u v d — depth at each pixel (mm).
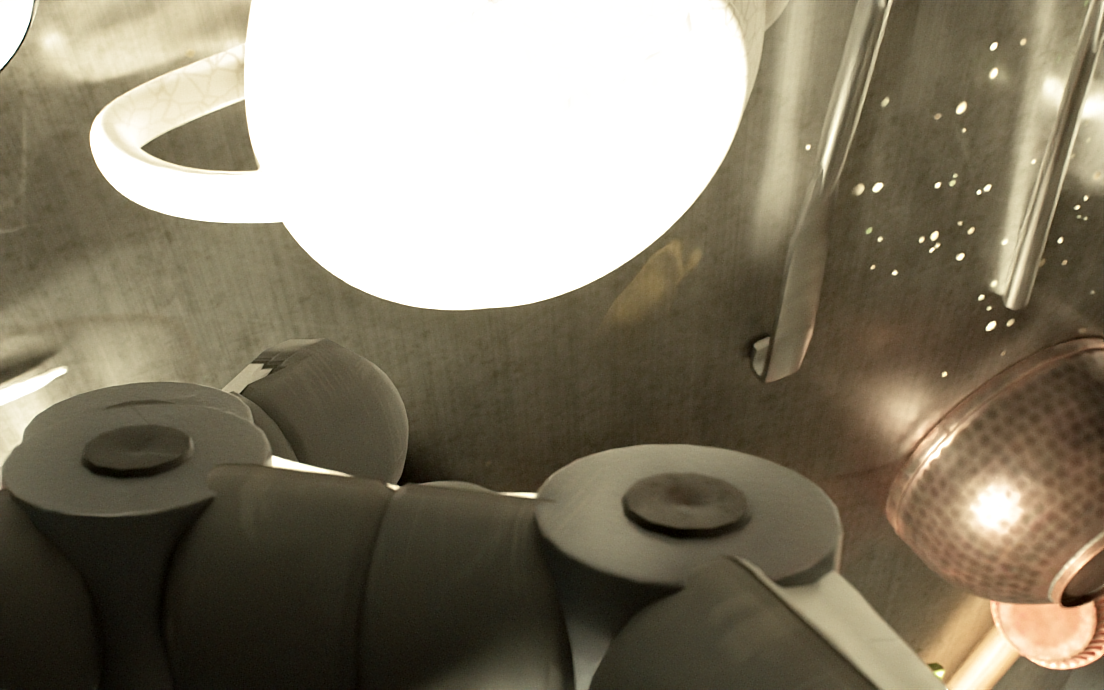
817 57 471
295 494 83
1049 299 667
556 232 343
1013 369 695
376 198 311
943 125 530
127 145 332
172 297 414
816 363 609
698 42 321
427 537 80
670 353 553
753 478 85
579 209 341
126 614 83
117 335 414
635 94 322
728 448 626
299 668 80
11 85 342
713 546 77
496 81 301
